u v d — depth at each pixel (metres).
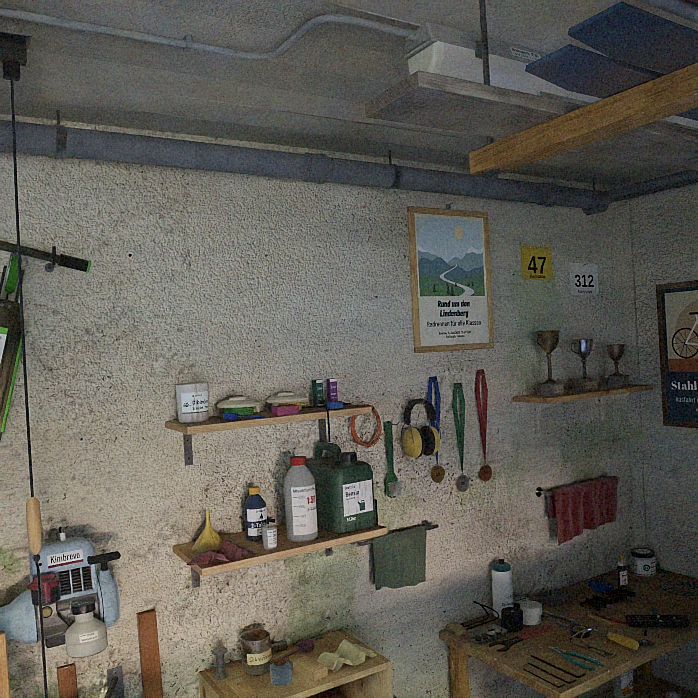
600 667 1.990
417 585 2.285
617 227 2.888
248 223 1.995
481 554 2.440
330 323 2.133
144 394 1.821
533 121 0.944
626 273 2.876
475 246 2.440
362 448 2.184
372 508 1.921
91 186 1.763
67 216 1.731
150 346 1.837
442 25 1.316
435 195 2.368
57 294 1.714
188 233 1.900
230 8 1.206
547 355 2.505
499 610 2.385
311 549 1.794
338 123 1.879
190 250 1.905
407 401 2.281
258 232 2.011
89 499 1.742
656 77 0.795
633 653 2.063
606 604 2.415
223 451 1.937
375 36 1.351
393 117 0.899
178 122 1.795
